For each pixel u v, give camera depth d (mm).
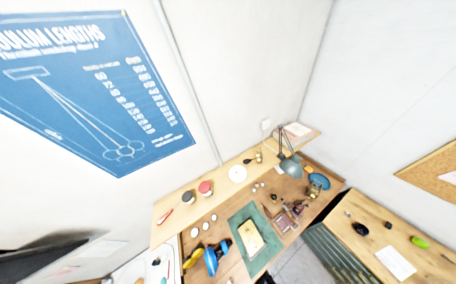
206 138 657
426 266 588
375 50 558
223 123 663
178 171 682
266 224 849
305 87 906
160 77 397
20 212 398
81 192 465
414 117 543
